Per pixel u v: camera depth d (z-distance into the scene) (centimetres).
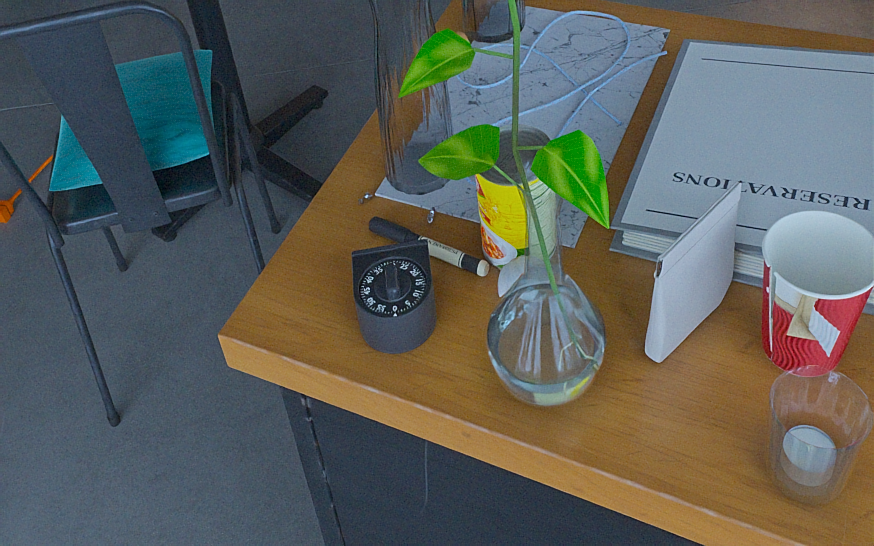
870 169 88.1
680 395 79.3
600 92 107.2
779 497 72.3
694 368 80.9
